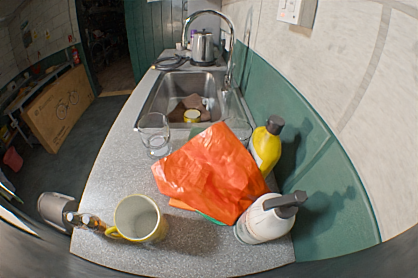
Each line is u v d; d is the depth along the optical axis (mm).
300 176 265
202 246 248
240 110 566
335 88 167
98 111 2037
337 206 152
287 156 318
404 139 54
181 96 931
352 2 74
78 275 84
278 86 349
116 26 4219
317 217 191
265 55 402
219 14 420
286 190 312
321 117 208
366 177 109
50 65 1653
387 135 80
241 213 283
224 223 266
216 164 306
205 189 290
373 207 87
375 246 56
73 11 1137
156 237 205
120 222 203
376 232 67
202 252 239
